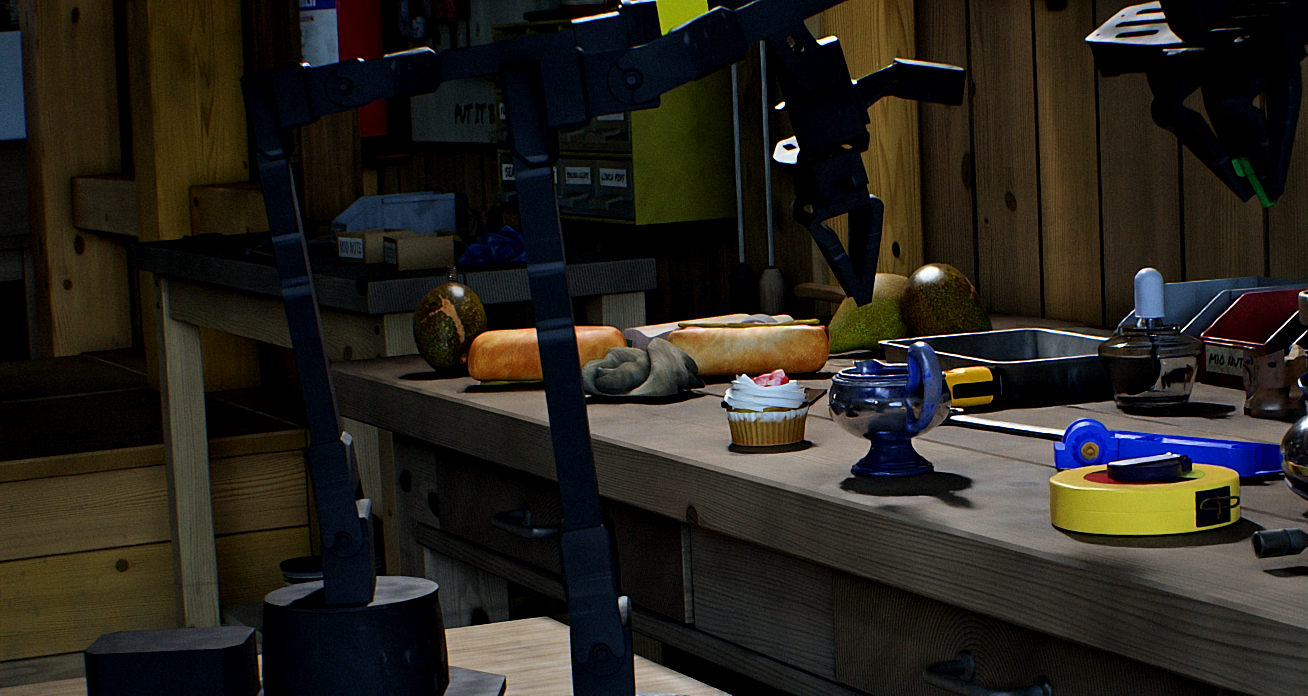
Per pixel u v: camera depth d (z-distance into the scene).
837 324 2.922
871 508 2.009
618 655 1.626
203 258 4.338
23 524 5.119
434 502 2.935
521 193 1.608
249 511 5.310
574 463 1.637
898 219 3.451
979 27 3.308
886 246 3.449
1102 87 3.095
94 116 6.926
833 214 2.065
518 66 1.592
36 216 7.010
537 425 2.544
